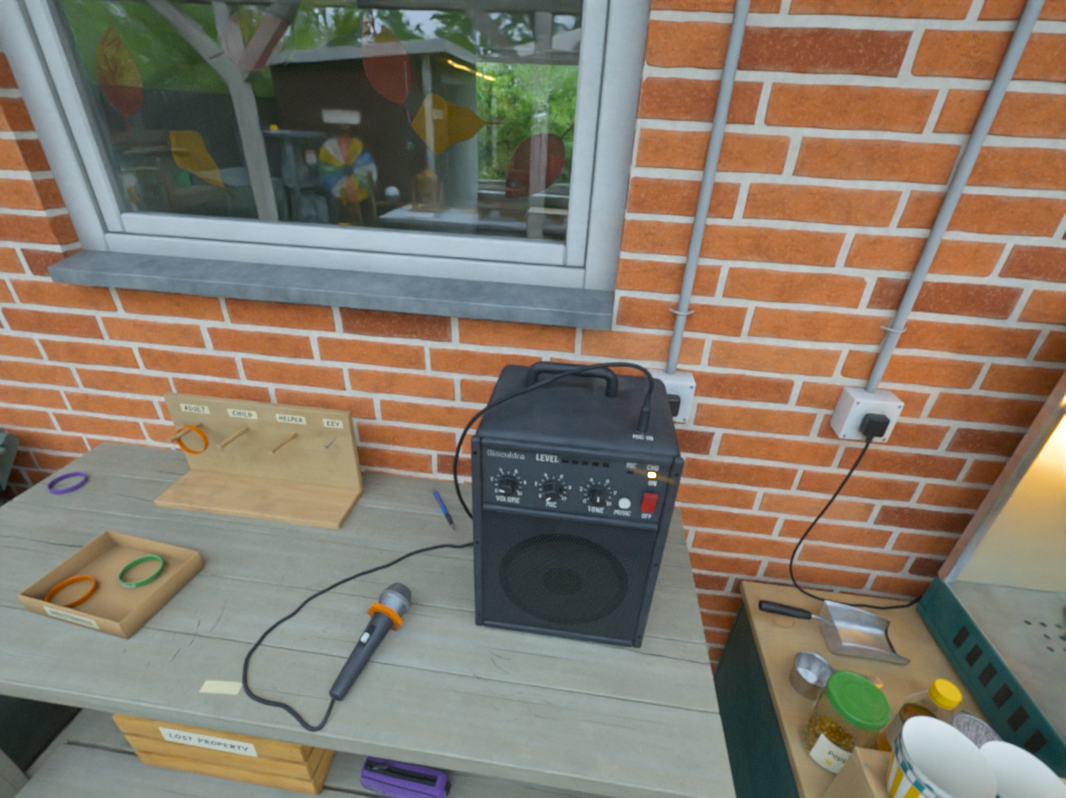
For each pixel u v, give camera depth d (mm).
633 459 608
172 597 835
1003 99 683
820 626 997
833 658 943
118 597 829
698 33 690
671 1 678
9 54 857
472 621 822
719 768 649
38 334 1087
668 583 908
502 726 682
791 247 809
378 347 995
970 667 884
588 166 840
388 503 1062
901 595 1141
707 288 858
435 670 749
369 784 1058
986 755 623
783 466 1014
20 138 892
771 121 729
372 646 745
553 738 671
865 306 842
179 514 1007
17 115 884
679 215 808
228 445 1056
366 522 1010
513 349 962
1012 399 885
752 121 732
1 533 943
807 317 860
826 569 1129
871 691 738
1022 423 904
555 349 948
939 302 822
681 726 692
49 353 1106
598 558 701
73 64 878
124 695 696
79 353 1094
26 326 1078
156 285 943
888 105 703
